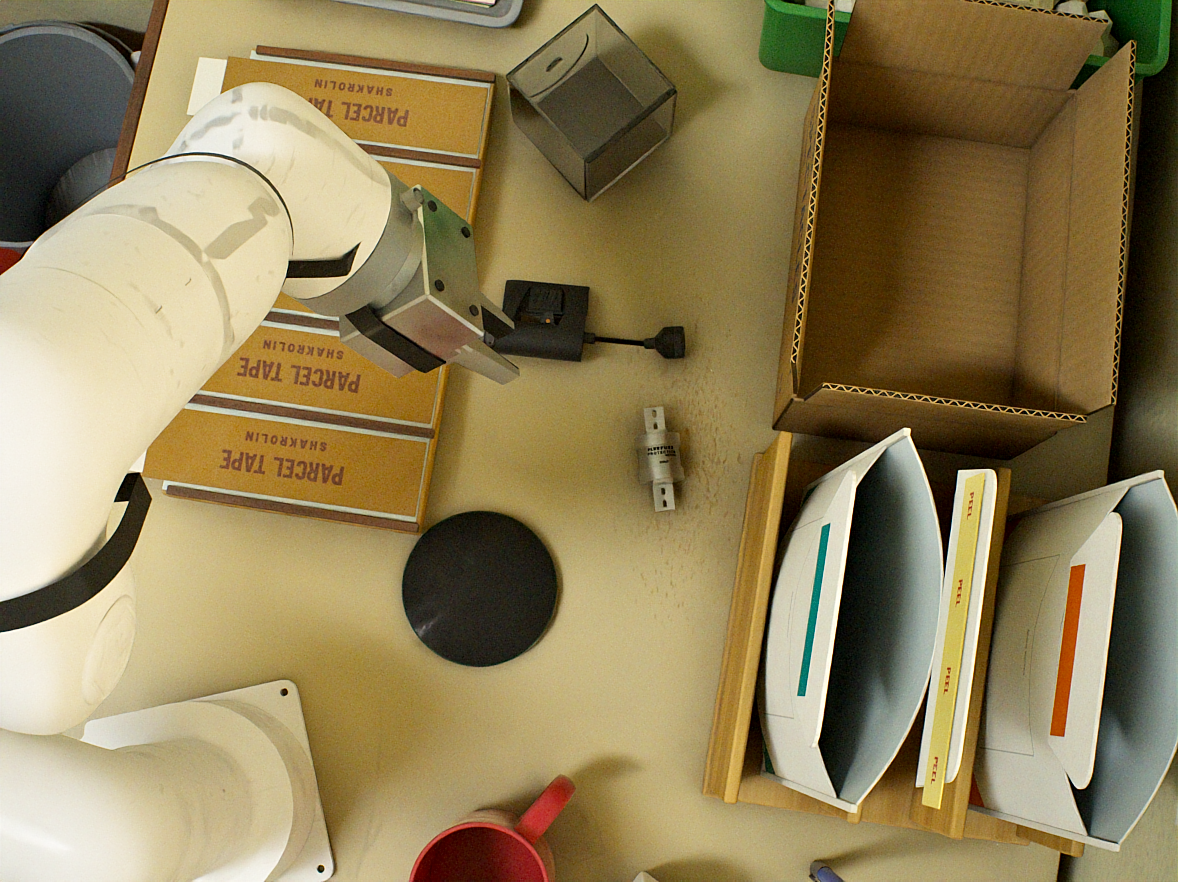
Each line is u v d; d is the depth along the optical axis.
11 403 0.438
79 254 0.493
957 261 0.956
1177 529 0.684
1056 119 0.907
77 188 1.845
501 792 0.910
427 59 0.994
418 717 0.919
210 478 0.923
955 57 0.857
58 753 0.660
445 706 0.920
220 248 0.541
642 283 0.964
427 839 0.906
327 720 0.920
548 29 0.996
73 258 0.490
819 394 0.794
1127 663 0.746
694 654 0.922
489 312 0.794
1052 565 0.752
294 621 0.932
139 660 0.930
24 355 0.442
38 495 0.448
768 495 0.823
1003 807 0.806
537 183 0.977
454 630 0.920
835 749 0.771
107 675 0.509
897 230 0.961
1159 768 0.669
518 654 0.917
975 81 0.879
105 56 1.589
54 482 0.449
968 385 0.942
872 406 0.816
